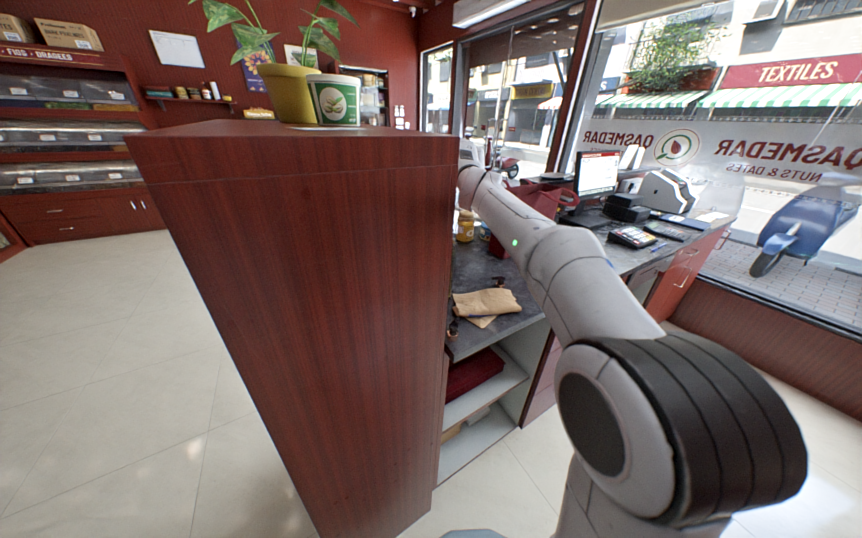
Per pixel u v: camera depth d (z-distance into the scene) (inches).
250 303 12.53
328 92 18.45
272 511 38.95
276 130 13.09
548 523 38.87
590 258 8.81
